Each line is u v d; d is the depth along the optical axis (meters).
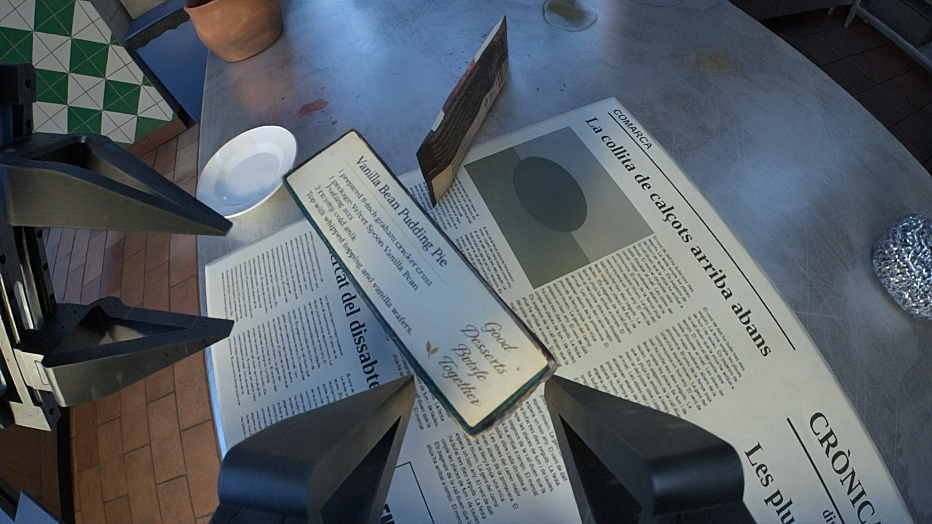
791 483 0.189
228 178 0.349
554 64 0.382
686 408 0.221
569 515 0.202
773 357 0.227
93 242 1.586
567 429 0.117
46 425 0.118
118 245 1.544
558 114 0.346
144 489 1.018
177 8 1.357
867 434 0.191
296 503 0.062
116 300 0.146
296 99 0.404
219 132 0.399
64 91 1.339
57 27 1.118
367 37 0.448
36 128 1.366
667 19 0.413
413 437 0.232
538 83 0.370
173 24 1.404
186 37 1.488
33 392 0.113
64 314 0.127
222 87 0.446
